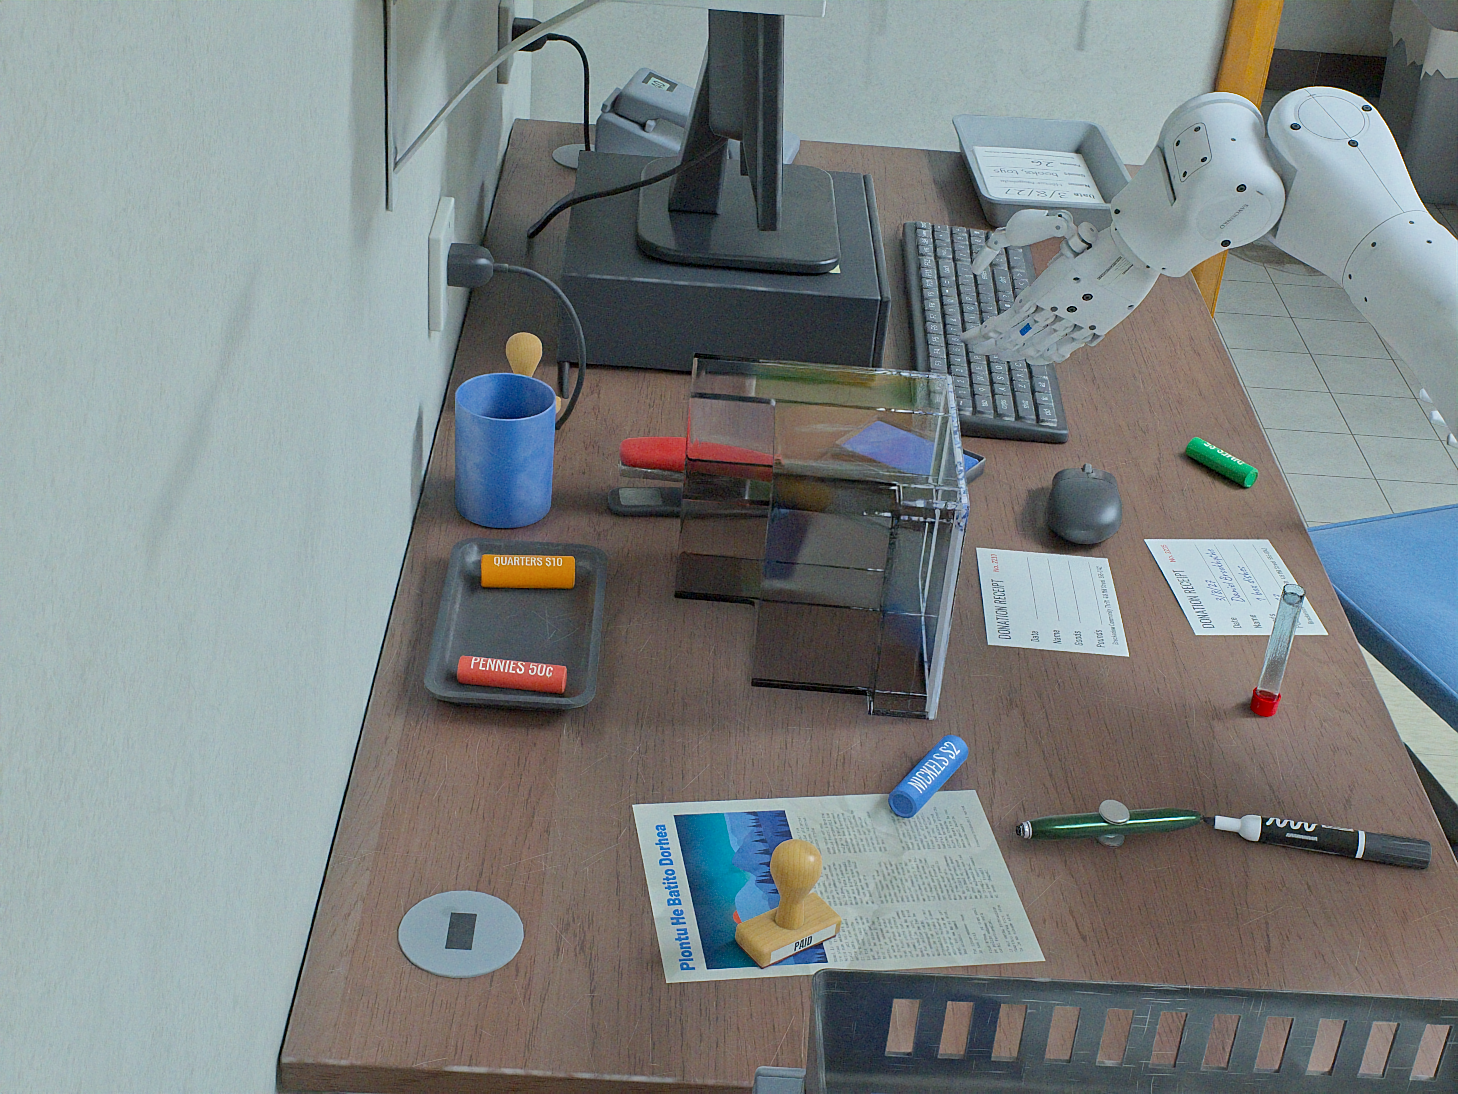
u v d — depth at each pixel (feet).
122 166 2.369
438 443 5.859
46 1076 2.309
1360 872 4.583
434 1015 3.994
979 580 5.476
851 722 4.899
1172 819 4.595
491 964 4.113
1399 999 3.055
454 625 5.057
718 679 5.003
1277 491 6.014
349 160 4.032
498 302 6.657
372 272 4.451
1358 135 4.918
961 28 8.812
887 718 4.924
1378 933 4.416
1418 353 4.684
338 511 4.190
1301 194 4.929
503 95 7.544
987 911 4.372
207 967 3.169
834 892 4.384
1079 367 6.596
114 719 2.499
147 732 2.673
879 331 6.249
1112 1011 4.152
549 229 7.175
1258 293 13.200
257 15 3.068
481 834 4.452
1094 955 4.286
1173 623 5.375
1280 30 16.371
